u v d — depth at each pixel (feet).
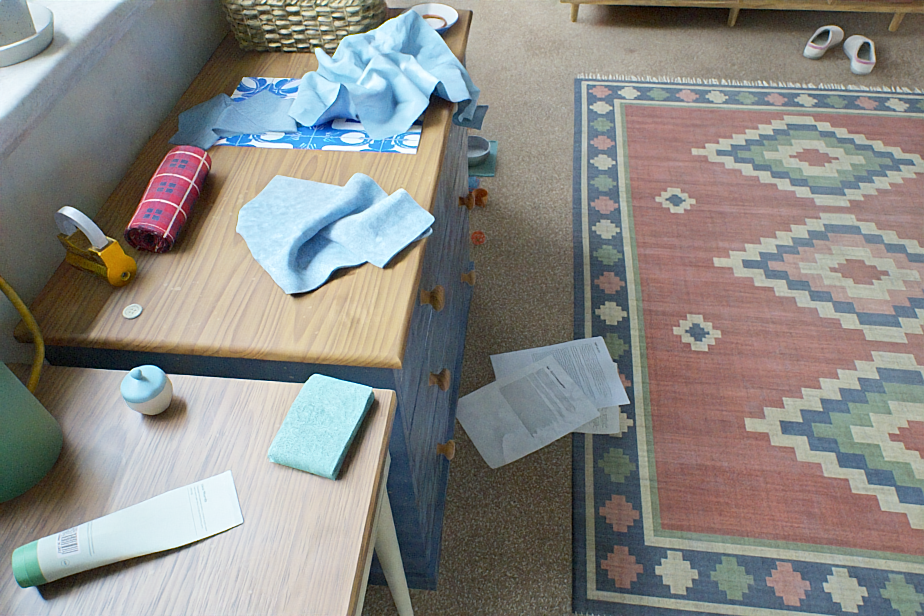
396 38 3.480
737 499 4.541
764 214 6.527
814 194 6.721
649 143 7.365
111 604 1.798
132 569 1.861
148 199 2.673
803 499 4.530
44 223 2.665
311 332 2.392
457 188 4.352
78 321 2.448
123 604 1.798
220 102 3.341
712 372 5.258
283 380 2.547
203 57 3.877
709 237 6.317
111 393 2.267
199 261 2.652
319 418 2.122
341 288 2.537
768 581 4.167
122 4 2.880
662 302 5.770
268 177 3.015
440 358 3.959
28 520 1.964
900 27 9.153
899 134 7.403
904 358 5.317
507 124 7.699
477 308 5.784
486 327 5.637
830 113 7.707
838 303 5.725
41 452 2.021
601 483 4.638
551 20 9.462
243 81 3.581
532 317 5.703
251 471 2.060
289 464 2.040
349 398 2.166
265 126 3.254
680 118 7.692
